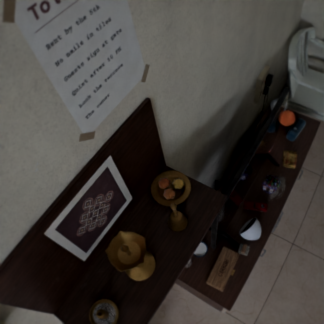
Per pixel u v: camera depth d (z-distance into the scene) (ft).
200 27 2.444
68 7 1.272
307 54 6.457
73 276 2.325
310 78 6.604
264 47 4.521
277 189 4.934
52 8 1.203
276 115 3.921
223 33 2.912
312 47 6.635
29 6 1.106
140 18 1.744
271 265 5.684
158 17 1.891
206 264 4.393
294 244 5.849
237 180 3.361
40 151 1.531
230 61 3.439
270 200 4.839
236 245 4.485
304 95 6.314
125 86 1.926
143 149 2.445
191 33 2.360
